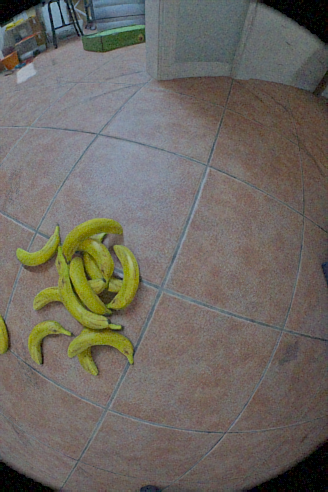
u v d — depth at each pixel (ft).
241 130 1.677
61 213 1.422
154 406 1.055
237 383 1.090
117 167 1.523
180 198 1.450
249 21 0.801
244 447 0.843
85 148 1.587
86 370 1.061
